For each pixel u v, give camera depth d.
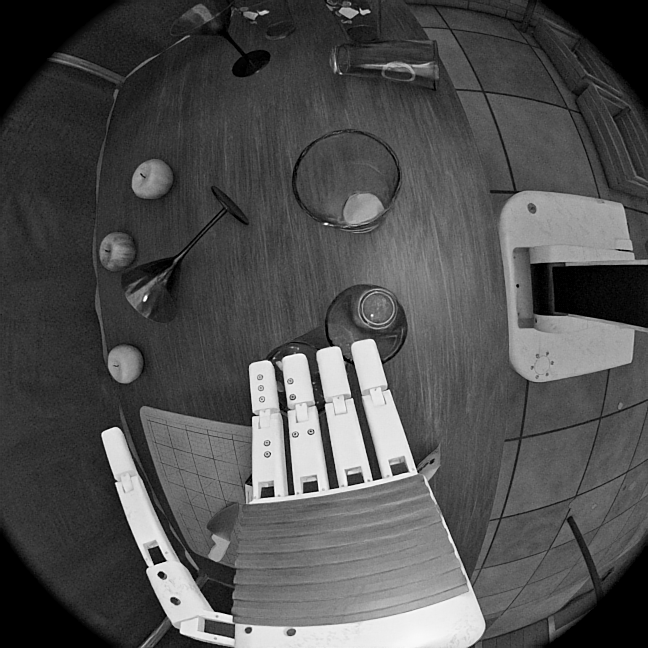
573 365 0.615
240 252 0.407
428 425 0.384
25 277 0.302
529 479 1.035
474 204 0.330
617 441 0.885
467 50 0.803
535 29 0.543
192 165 0.406
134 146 0.430
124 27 0.213
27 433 0.265
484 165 0.919
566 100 0.718
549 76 0.706
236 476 0.466
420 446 0.390
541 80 0.733
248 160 0.386
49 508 0.254
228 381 0.441
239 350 0.429
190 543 0.553
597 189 0.785
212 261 0.419
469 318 0.353
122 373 0.422
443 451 0.384
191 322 0.442
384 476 0.120
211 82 0.378
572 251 0.476
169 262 0.368
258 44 0.348
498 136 0.878
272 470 0.128
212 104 0.384
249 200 0.394
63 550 0.223
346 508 0.095
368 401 0.151
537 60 0.695
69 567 0.210
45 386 0.343
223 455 0.465
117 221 0.458
